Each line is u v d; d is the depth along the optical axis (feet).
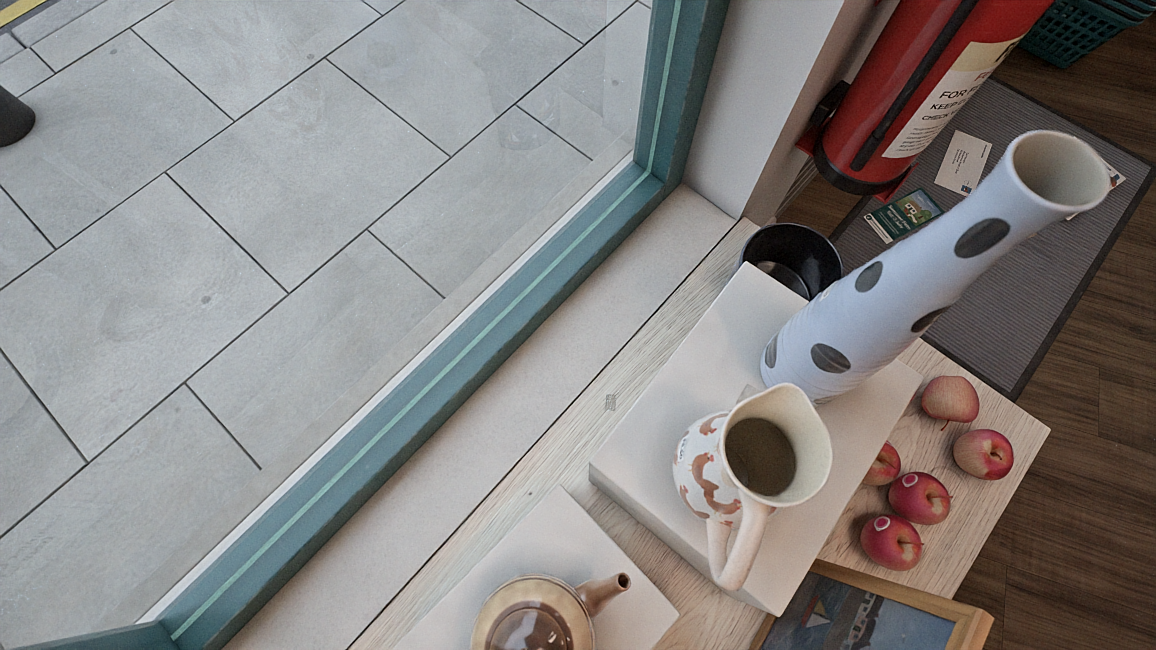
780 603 1.882
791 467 1.743
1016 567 3.922
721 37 2.386
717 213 3.272
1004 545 3.976
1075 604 3.834
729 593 2.394
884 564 2.438
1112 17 4.923
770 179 3.207
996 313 4.610
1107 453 4.206
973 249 1.143
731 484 1.483
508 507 2.690
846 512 2.670
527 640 1.749
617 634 2.141
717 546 1.604
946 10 1.992
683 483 1.731
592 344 2.978
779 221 4.973
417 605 2.537
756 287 2.315
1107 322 4.595
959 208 1.150
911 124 2.430
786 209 5.018
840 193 5.076
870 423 2.104
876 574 2.570
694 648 2.466
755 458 1.985
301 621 2.503
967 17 1.964
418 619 2.516
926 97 2.289
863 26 2.451
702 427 1.706
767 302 2.290
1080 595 3.854
